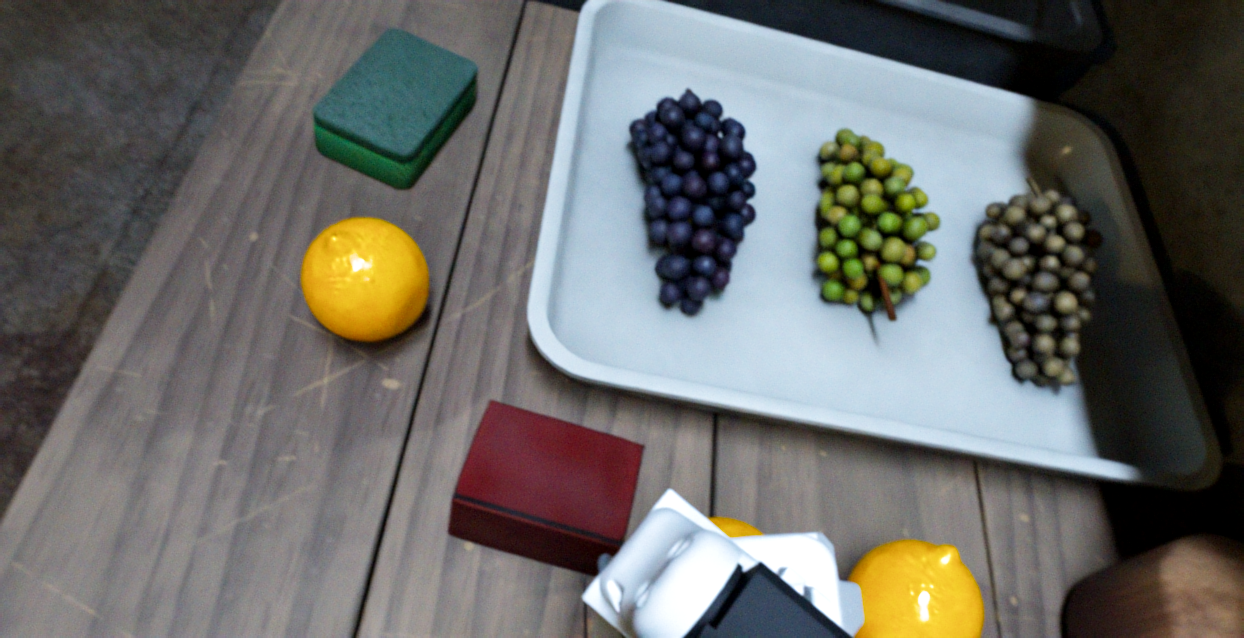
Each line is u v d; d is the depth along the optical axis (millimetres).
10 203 1301
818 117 598
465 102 510
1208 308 536
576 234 489
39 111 1406
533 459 357
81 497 355
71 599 333
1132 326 531
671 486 420
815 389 468
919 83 596
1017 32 618
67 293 1242
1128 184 635
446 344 435
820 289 509
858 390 474
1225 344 518
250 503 370
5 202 1300
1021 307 522
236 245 439
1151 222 603
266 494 373
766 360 471
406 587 365
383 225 390
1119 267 554
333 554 366
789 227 532
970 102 605
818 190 557
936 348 505
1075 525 462
